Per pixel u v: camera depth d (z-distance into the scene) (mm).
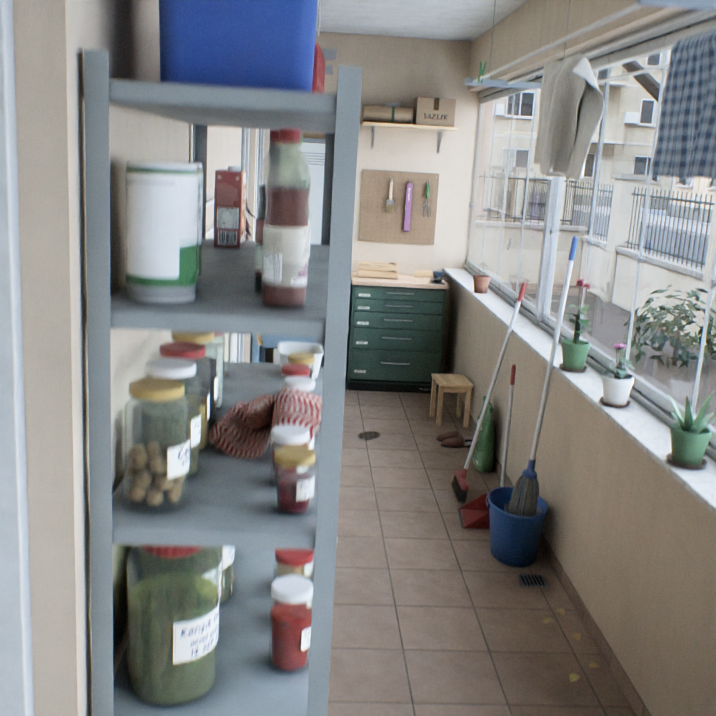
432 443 5804
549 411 4257
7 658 1354
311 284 1726
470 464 5442
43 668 1404
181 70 1370
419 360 6940
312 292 1627
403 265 7265
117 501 1524
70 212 1254
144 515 1473
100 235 1305
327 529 1430
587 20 3924
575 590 3731
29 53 1195
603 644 3360
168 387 1469
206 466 1717
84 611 1442
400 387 7024
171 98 1271
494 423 5468
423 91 6959
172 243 1403
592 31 3845
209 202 2698
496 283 6063
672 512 2805
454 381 6168
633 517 3130
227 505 1534
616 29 3554
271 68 1380
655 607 2905
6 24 1157
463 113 7014
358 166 7064
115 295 1472
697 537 2622
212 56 1368
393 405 6647
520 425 4812
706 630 2539
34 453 1323
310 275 1854
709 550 2542
